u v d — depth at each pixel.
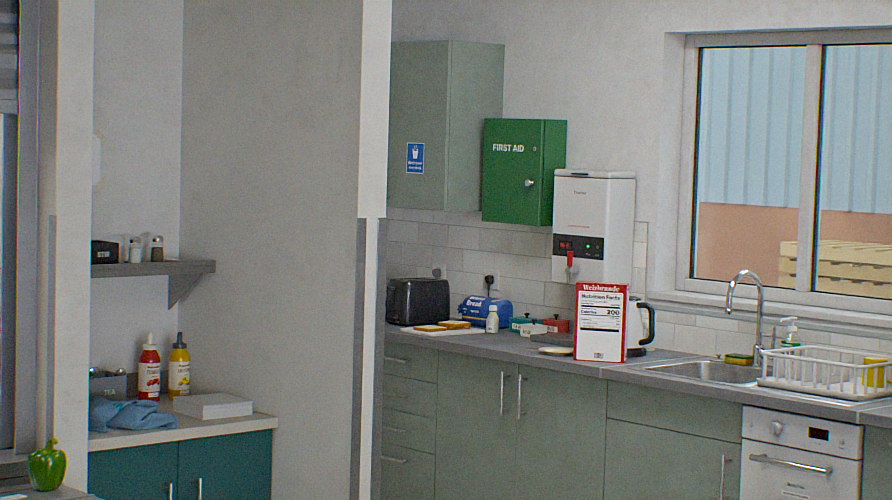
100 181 4.631
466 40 7.070
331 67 4.277
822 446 5.062
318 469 4.361
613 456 5.729
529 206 6.588
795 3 5.804
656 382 5.524
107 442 4.109
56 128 3.885
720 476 5.327
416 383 6.497
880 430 4.927
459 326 6.589
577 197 6.364
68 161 3.910
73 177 3.922
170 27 4.758
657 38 6.278
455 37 7.122
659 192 6.302
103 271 4.430
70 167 3.915
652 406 5.591
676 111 6.338
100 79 4.609
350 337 4.247
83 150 3.936
